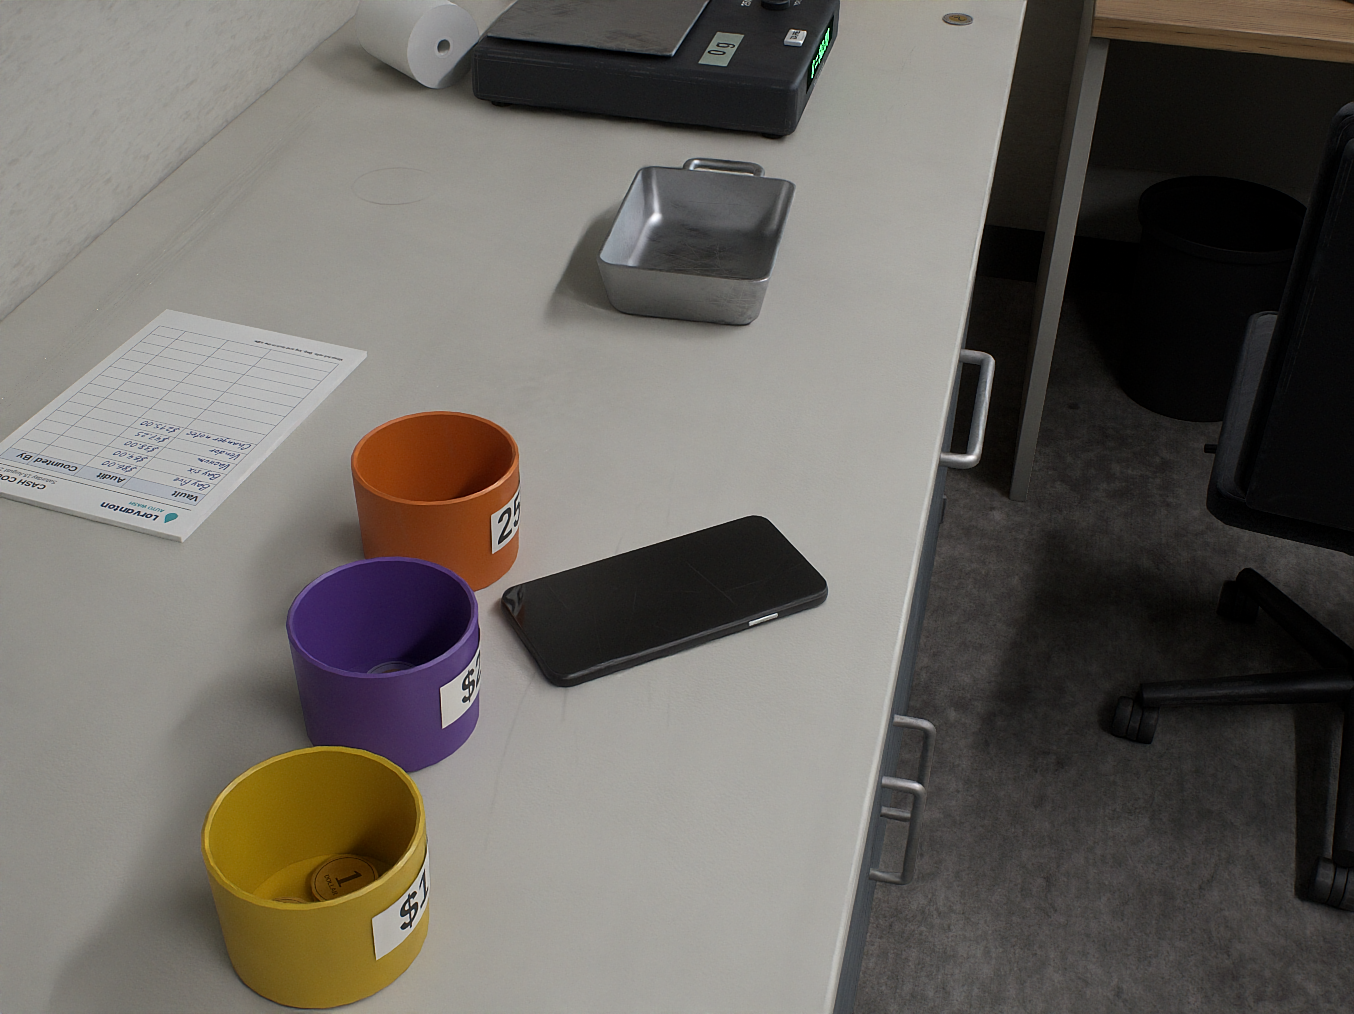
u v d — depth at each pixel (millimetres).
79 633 790
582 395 973
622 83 1271
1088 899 1836
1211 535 2392
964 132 1300
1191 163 2784
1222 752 2029
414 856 607
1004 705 2088
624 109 1283
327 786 656
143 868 674
